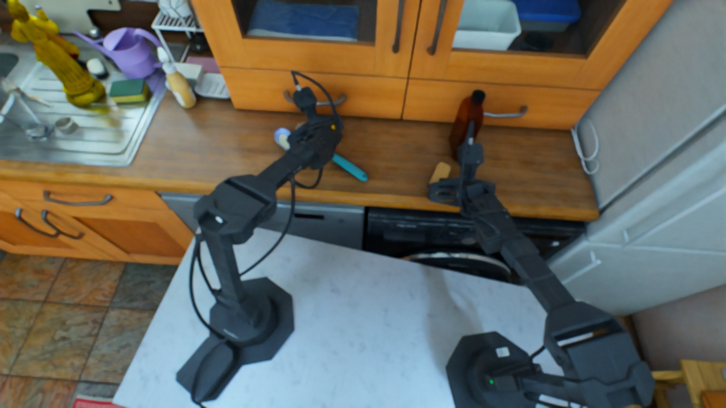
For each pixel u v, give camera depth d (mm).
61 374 1546
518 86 944
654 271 1153
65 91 1075
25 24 906
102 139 1041
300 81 982
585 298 1458
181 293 941
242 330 821
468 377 823
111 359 1579
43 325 1643
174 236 1325
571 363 465
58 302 1695
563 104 986
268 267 979
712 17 670
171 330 896
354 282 962
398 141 1048
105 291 1723
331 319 914
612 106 935
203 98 1120
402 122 1084
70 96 1080
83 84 1079
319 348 880
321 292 948
